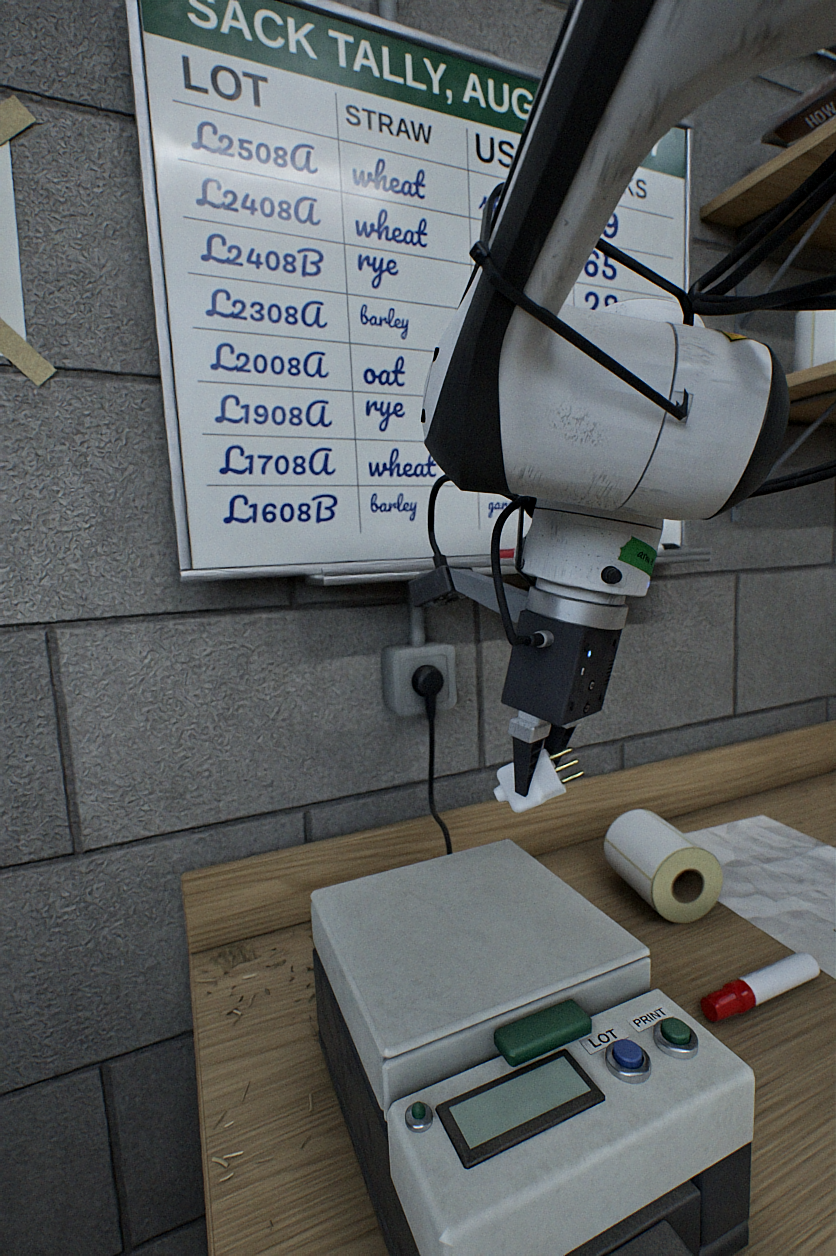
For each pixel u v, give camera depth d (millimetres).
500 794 455
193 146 566
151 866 661
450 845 685
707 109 862
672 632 937
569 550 379
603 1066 339
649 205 781
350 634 726
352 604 724
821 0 140
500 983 374
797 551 1034
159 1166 698
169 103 555
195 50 559
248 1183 403
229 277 590
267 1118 450
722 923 654
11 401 569
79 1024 648
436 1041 342
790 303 253
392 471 677
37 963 626
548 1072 332
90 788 629
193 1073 703
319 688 718
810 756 1028
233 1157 421
